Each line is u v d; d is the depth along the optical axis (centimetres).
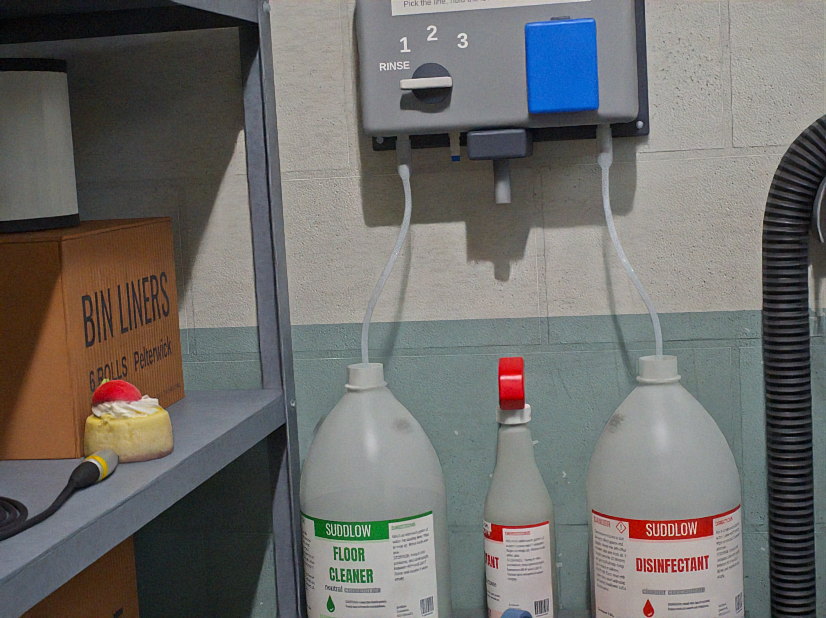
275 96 157.7
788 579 146.1
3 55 163.2
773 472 145.8
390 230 157.1
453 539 160.1
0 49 163.1
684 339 152.5
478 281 155.9
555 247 153.9
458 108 143.4
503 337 156.2
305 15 155.9
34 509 109.0
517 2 140.9
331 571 145.1
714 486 138.2
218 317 162.1
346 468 143.8
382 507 143.1
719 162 149.5
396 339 158.5
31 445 127.2
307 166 158.0
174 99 159.9
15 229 132.8
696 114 149.3
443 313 157.1
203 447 129.3
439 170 155.2
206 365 163.1
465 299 156.4
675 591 138.0
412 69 143.8
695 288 151.6
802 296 142.9
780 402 144.1
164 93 160.1
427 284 157.0
